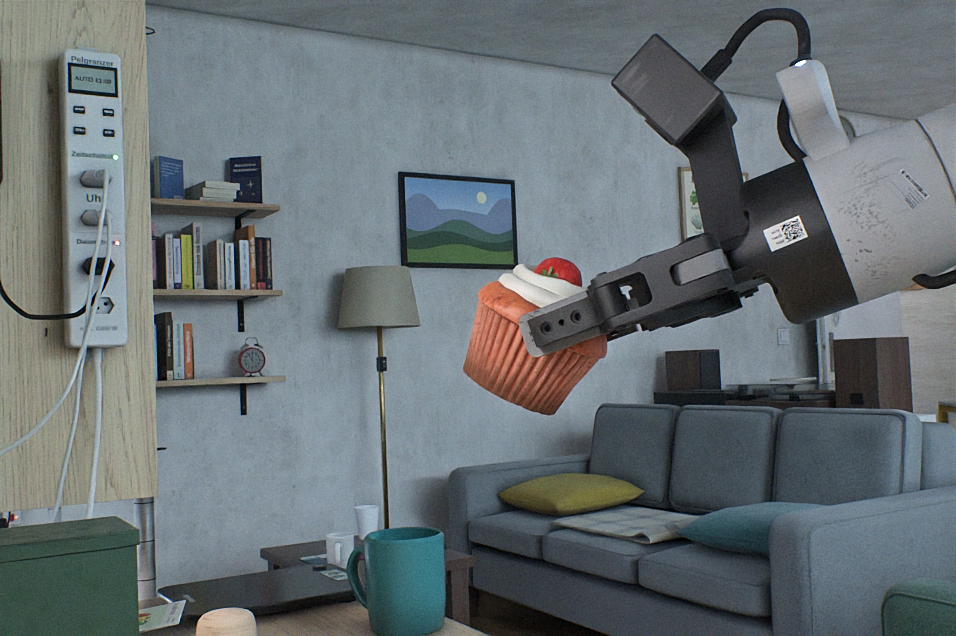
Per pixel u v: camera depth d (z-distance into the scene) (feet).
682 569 8.989
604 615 10.122
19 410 3.867
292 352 12.981
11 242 3.886
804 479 10.160
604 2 12.809
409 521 13.736
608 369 15.740
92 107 3.945
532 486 12.261
